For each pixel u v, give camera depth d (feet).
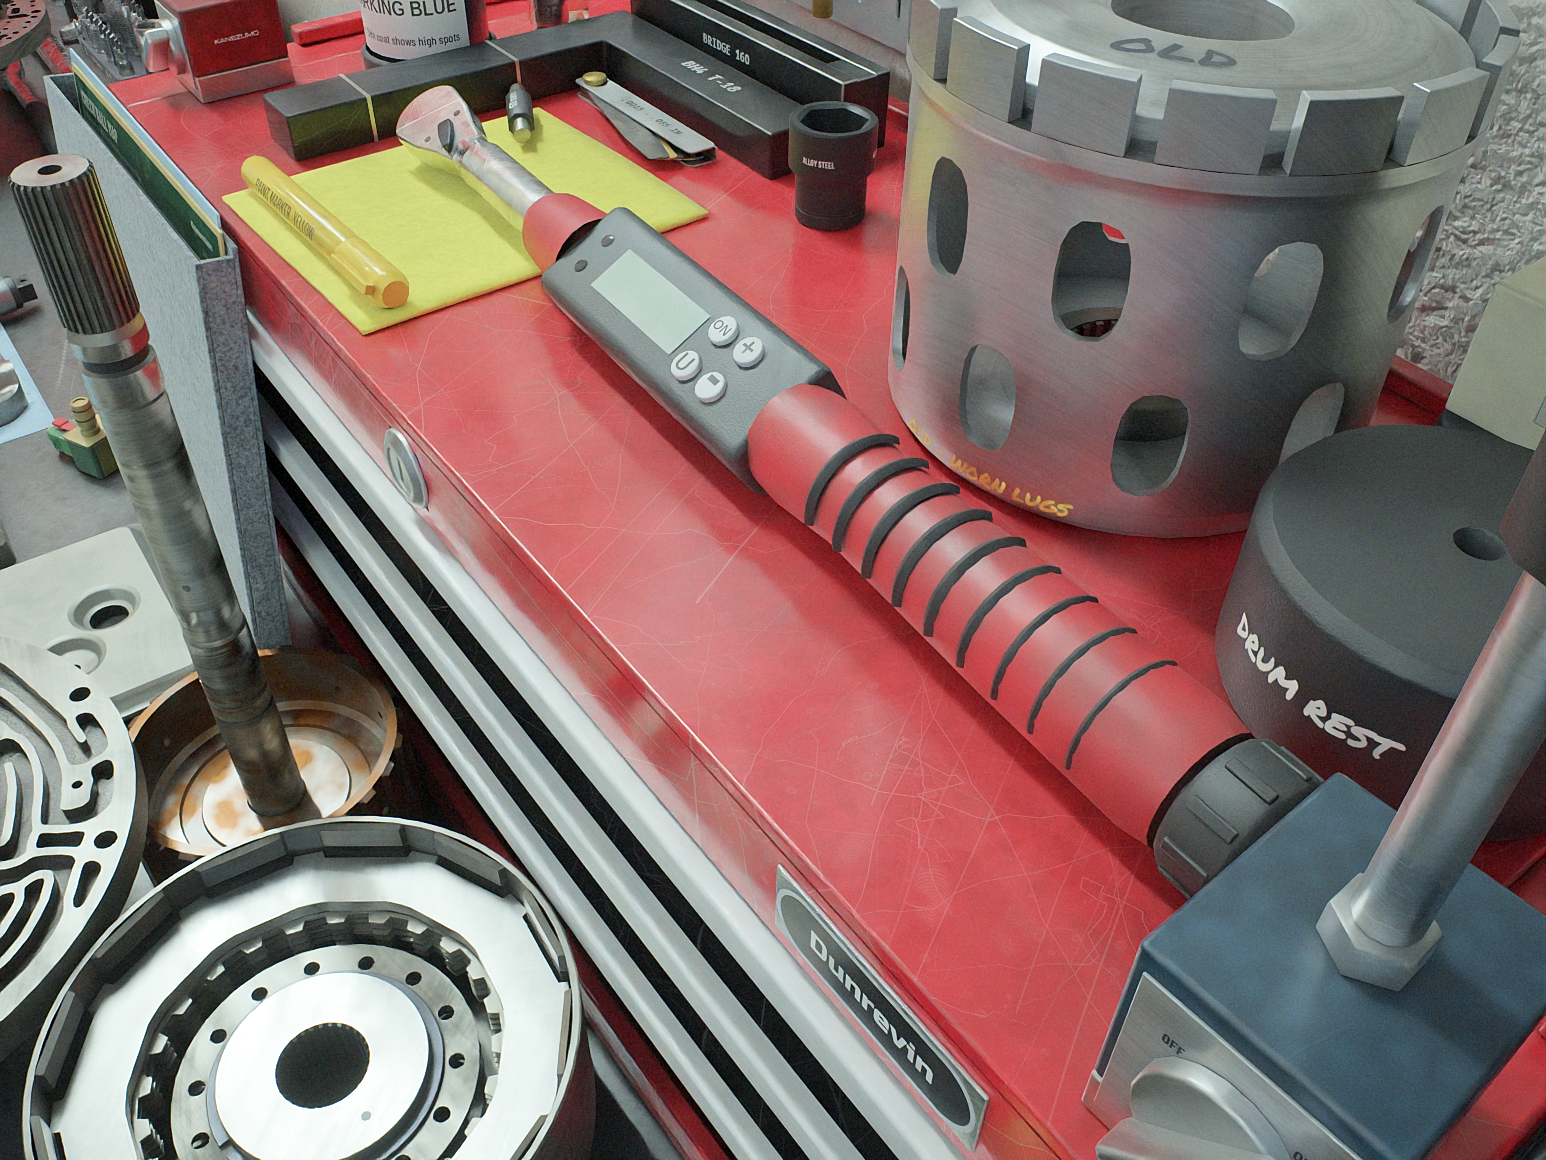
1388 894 0.646
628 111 1.878
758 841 1.010
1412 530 0.995
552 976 1.534
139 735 1.846
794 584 1.173
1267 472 1.175
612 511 1.244
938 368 1.235
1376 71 1.011
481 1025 1.610
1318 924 0.700
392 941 1.646
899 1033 0.923
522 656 1.300
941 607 1.033
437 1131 1.438
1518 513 0.505
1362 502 1.019
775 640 1.120
